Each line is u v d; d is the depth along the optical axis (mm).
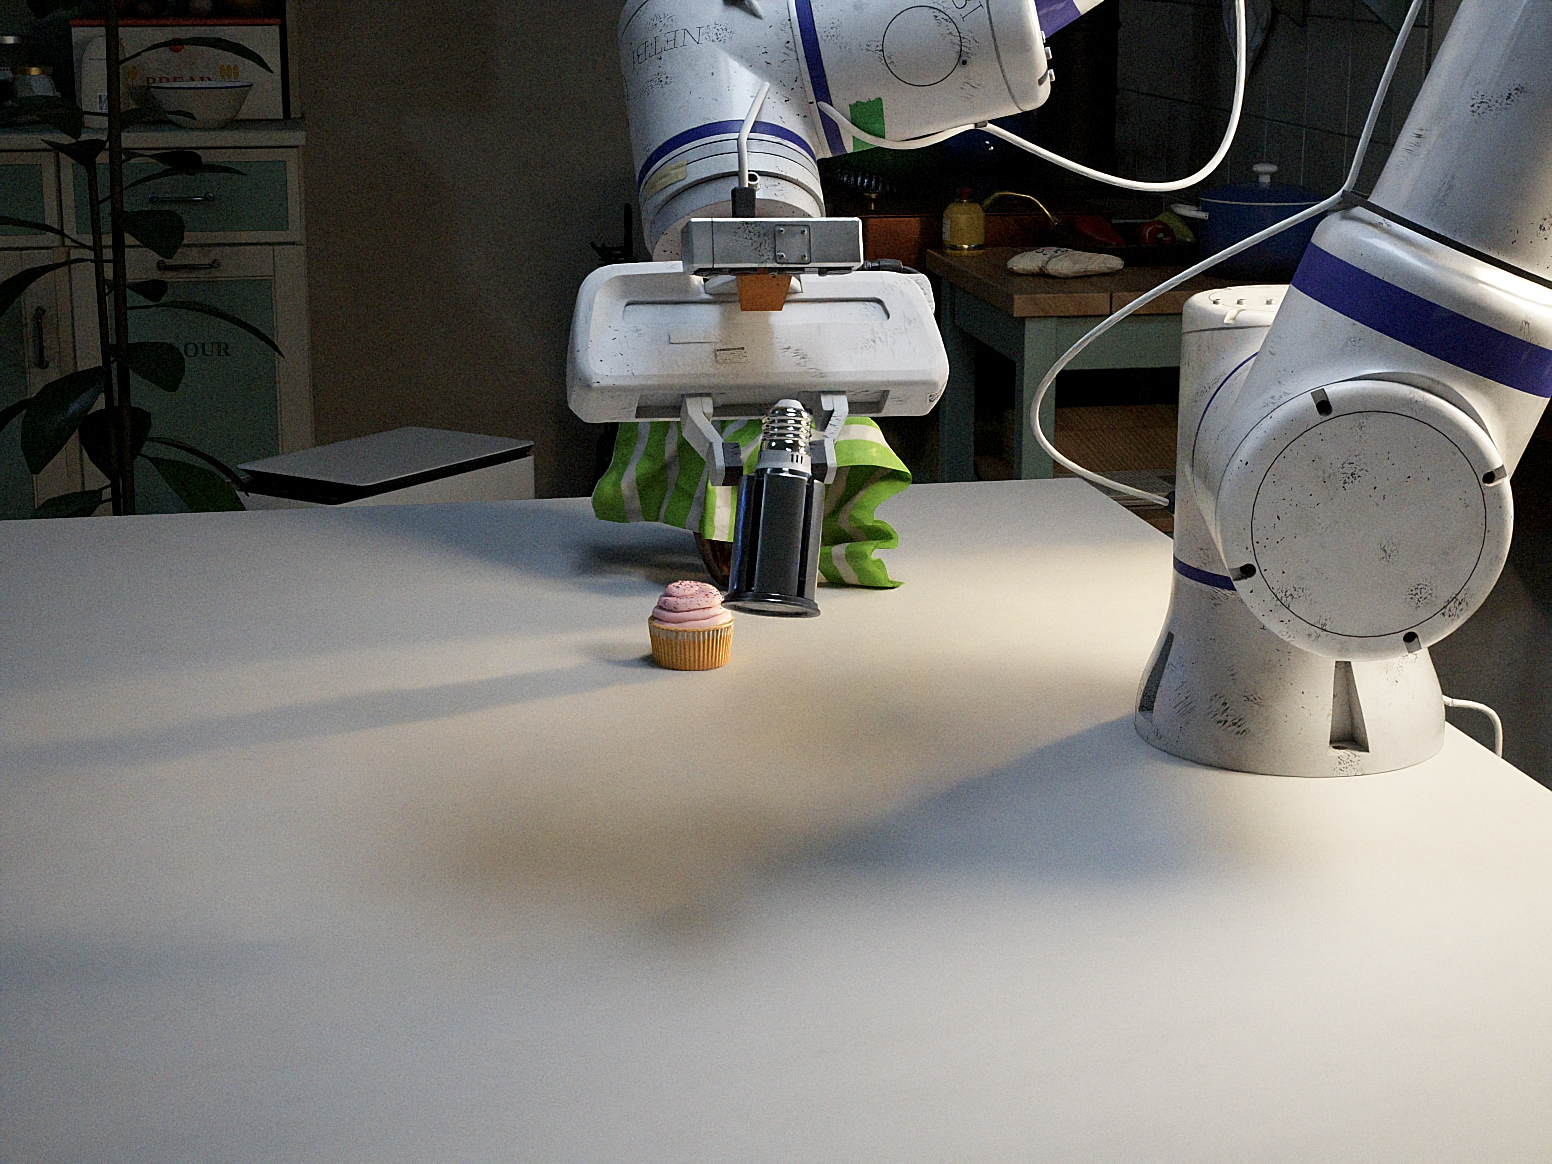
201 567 2193
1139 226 3738
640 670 1895
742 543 1354
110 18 3260
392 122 5255
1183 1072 1237
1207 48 4046
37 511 3416
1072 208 3835
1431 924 1419
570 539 2293
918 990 1331
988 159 4368
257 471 3785
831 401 1399
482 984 1338
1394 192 1458
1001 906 1444
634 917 1428
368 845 1538
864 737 1741
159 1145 1162
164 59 4874
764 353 1397
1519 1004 1315
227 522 2356
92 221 3482
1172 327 3334
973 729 1759
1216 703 1678
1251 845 1539
